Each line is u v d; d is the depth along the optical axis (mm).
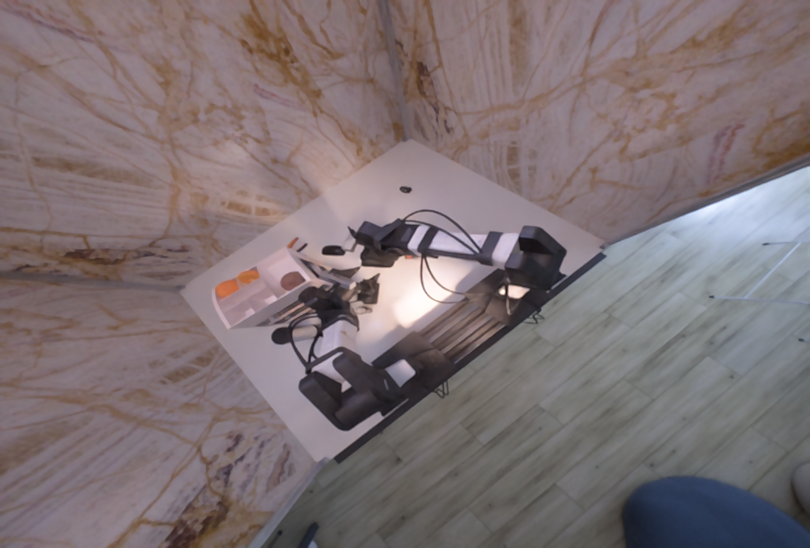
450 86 662
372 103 788
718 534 886
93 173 515
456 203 895
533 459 1226
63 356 504
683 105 392
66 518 342
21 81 377
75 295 638
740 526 894
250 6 457
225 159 654
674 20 327
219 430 586
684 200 514
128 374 558
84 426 435
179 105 510
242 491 510
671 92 388
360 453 1335
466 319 721
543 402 1298
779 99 326
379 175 983
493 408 1319
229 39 476
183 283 928
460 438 1296
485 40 504
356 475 1305
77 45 381
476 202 885
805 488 1007
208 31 451
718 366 1247
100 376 518
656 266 1439
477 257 327
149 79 455
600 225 733
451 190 915
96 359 541
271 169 761
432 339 753
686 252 1442
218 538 426
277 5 478
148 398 543
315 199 987
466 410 1333
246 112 594
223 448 557
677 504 979
